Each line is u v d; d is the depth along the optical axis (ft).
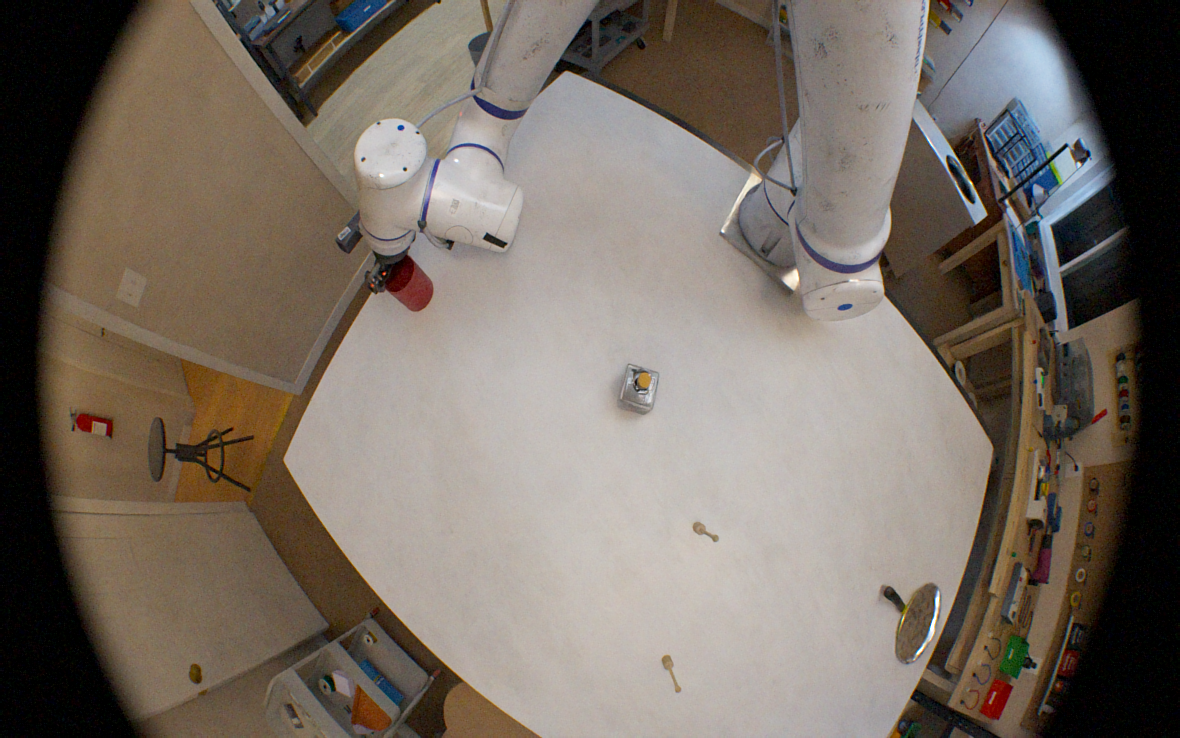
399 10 7.928
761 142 6.142
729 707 1.721
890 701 1.565
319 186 3.711
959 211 3.151
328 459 2.093
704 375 2.198
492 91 1.214
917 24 0.324
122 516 1.454
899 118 0.573
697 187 2.497
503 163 1.541
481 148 1.402
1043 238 2.782
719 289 2.318
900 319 2.277
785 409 2.144
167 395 4.212
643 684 1.791
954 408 2.100
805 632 1.814
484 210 1.400
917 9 0.292
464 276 2.356
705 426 2.132
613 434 2.130
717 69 6.666
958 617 2.894
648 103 2.713
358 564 1.943
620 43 5.866
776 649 1.802
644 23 6.120
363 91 6.845
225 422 5.008
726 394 2.171
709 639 1.847
